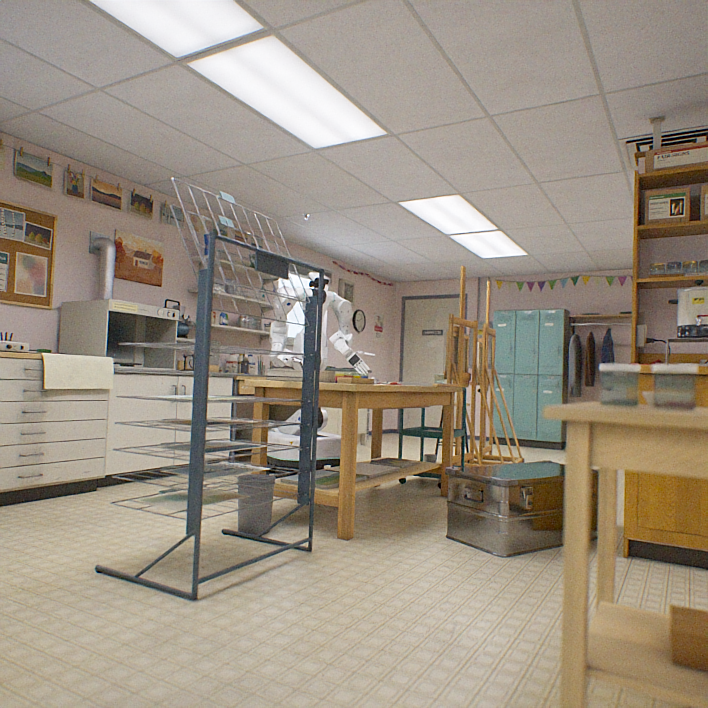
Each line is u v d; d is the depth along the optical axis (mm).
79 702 1354
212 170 4403
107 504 3377
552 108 3222
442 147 3810
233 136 3763
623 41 2579
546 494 2797
